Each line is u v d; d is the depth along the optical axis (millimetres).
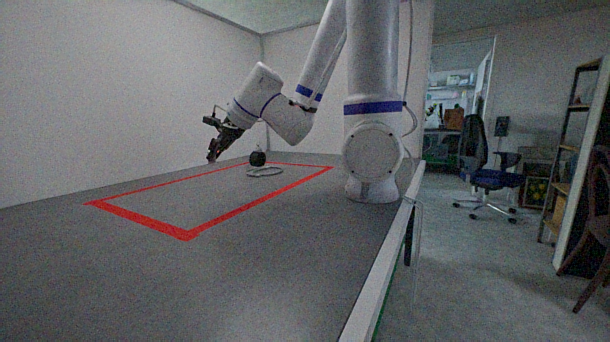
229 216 730
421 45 1444
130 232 645
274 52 1953
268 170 1366
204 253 531
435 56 4029
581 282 1525
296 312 362
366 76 582
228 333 330
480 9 2241
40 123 938
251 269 469
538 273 1623
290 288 413
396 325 1258
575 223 1510
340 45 678
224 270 469
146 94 1262
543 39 2507
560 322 1244
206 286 425
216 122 781
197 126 1544
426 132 4290
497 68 2733
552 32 2463
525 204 2703
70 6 981
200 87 1537
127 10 1154
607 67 1325
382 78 576
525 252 1868
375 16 546
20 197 910
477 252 1889
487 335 1185
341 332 329
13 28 859
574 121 2526
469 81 5261
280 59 1940
